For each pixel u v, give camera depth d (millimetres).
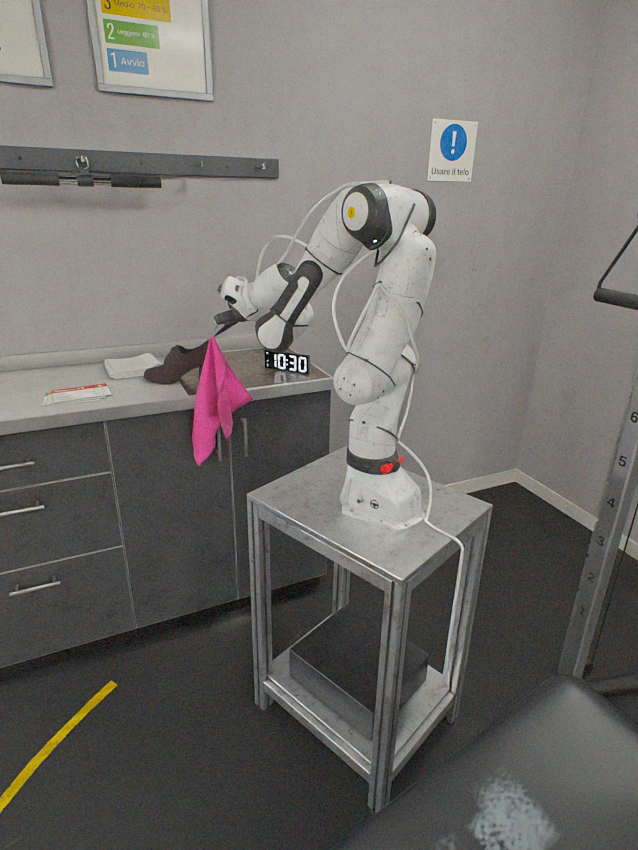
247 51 1707
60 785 1452
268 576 1466
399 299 1079
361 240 1062
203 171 1767
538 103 2202
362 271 2153
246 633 1944
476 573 1398
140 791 1441
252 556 1432
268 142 1830
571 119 2295
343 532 1223
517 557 2379
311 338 2170
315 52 1789
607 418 2421
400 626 1135
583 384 2509
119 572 1716
